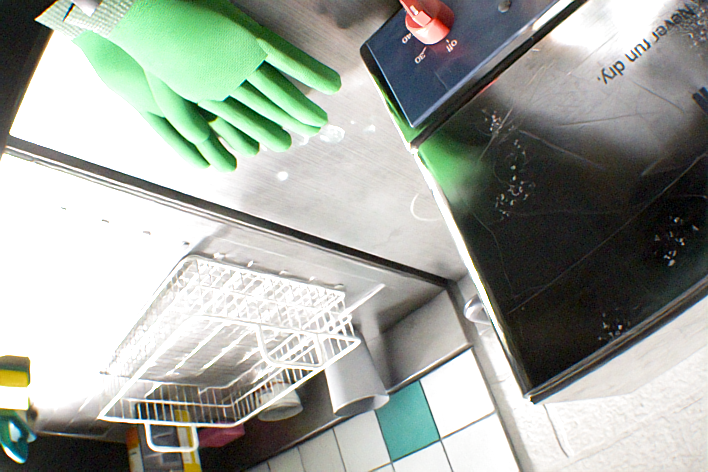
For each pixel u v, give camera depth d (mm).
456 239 262
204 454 1076
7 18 981
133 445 866
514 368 222
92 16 252
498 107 259
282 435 912
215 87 324
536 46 250
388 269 664
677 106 190
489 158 256
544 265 222
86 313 552
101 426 855
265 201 485
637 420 527
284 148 393
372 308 731
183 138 371
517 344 222
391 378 776
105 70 302
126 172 401
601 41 223
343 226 553
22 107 313
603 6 225
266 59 321
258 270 585
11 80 1123
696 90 184
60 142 352
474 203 256
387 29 334
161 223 473
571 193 220
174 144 371
